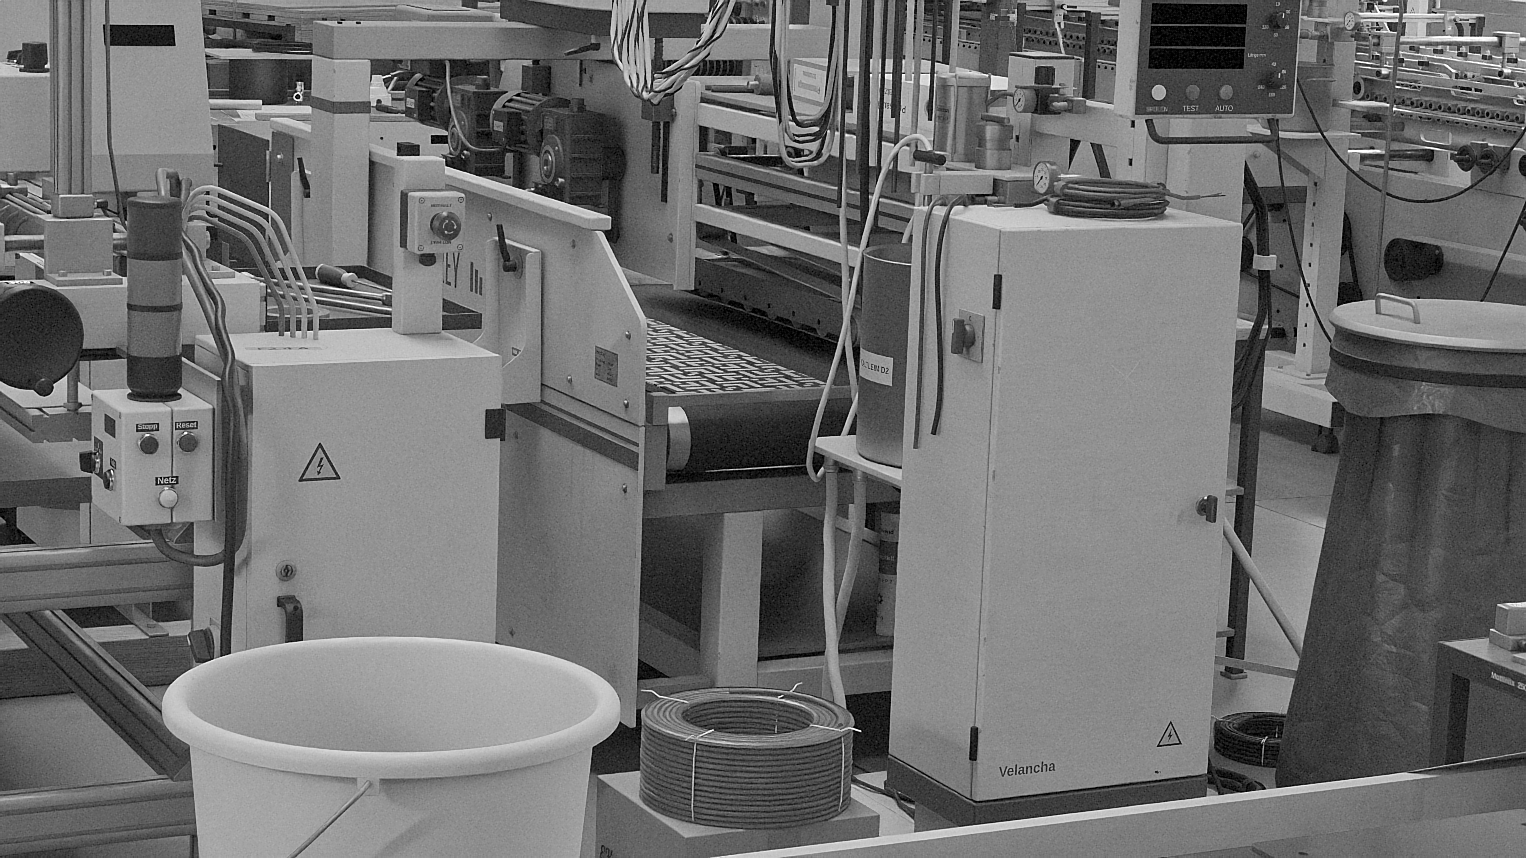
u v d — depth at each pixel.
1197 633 4.807
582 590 5.735
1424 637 5.085
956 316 4.662
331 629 4.163
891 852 2.716
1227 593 7.365
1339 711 5.184
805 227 6.926
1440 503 5.065
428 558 4.207
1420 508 5.093
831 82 5.387
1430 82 10.092
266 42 9.533
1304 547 7.882
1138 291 4.645
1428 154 10.907
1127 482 4.699
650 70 5.527
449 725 2.234
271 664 2.193
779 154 6.956
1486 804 3.010
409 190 4.287
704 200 14.718
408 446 4.165
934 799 4.790
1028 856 2.782
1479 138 9.892
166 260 4.022
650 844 4.390
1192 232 4.669
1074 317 4.604
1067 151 5.313
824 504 5.742
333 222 6.569
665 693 5.677
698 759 4.325
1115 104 4.729
